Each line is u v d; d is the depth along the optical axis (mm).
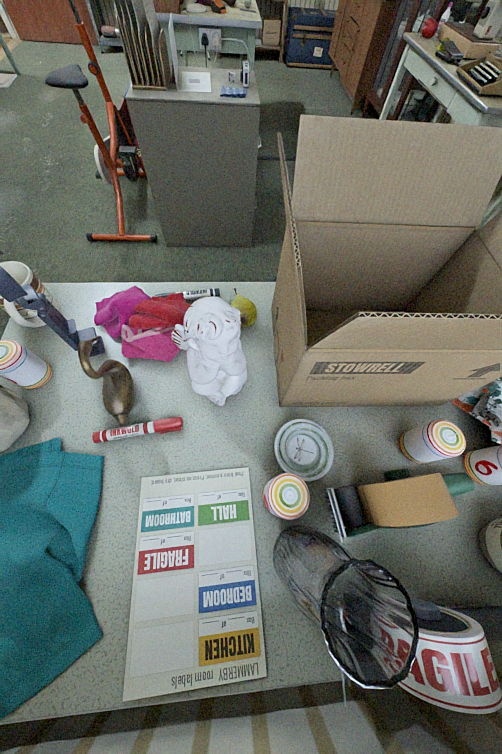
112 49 3391
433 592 345
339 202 366
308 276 472
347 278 478
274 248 1782
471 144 337
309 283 487
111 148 1580
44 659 294
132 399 416
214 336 288
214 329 285
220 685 295
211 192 1442
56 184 1978
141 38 1016
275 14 3377
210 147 1259
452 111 1413
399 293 517
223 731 284
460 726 270
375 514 316
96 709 281
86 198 1920
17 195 1890
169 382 461
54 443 396
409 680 237
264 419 440
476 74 1273
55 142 2256
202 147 1257
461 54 1424
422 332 208
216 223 1605
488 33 1419
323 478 402
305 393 395
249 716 301
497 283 363
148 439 414
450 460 426
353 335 217
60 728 303
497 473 369
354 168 345
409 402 445
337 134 325
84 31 1270
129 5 970
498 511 395
